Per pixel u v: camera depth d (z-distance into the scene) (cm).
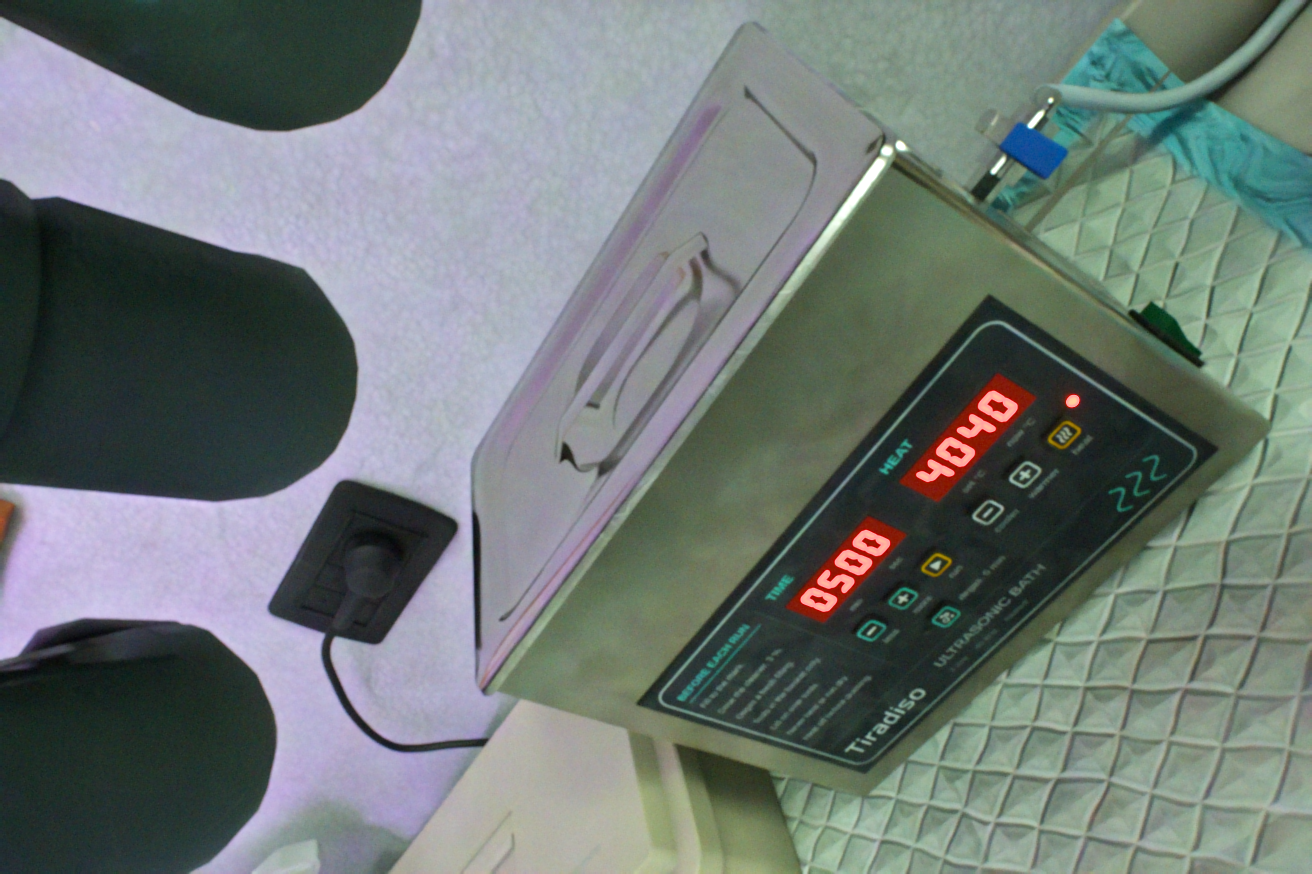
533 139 46.8
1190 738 36.9
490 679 38.3
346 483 58.1
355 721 69.0
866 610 39.7
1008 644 42.9
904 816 47.4
